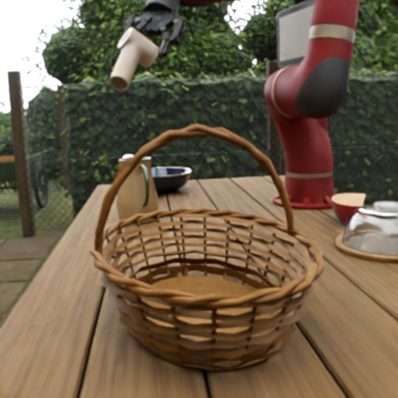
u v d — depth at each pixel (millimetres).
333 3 1003
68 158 4259
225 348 458
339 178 4520
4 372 493
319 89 1031
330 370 483
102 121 4182
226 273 739
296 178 1277
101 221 556
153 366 501
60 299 695
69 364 509
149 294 436
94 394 451
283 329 476
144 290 441
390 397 424
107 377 481
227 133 583
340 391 440
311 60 1039
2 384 469
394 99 4432
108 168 4254
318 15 1026
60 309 658
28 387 464
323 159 1255
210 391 460
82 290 729
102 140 4214
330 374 483
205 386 464
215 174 4382
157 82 4162
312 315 610
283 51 1332
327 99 1036
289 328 495
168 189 1528
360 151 4487
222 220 1162
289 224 630
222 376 477
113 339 565
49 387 464
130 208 1139
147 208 1147
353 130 4445
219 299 415
